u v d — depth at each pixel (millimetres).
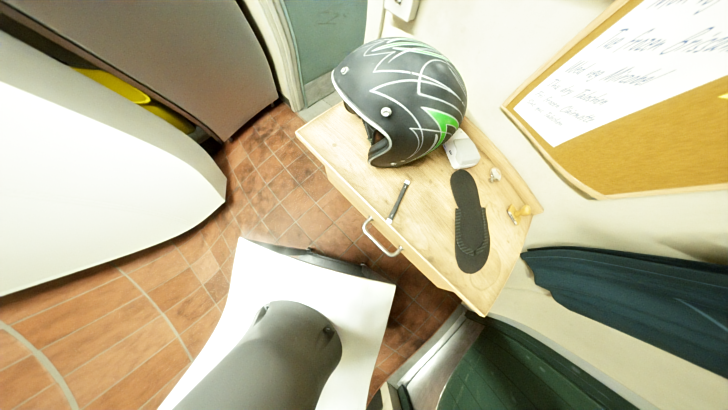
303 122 1503
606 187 290
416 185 422
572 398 559
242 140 1371
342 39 1086
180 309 913
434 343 1102
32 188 648
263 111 1495
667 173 256
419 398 838
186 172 759
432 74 203
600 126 249
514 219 426
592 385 535
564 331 545
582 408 546
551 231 443
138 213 768
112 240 799
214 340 290
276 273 366
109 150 634
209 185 889
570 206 357
